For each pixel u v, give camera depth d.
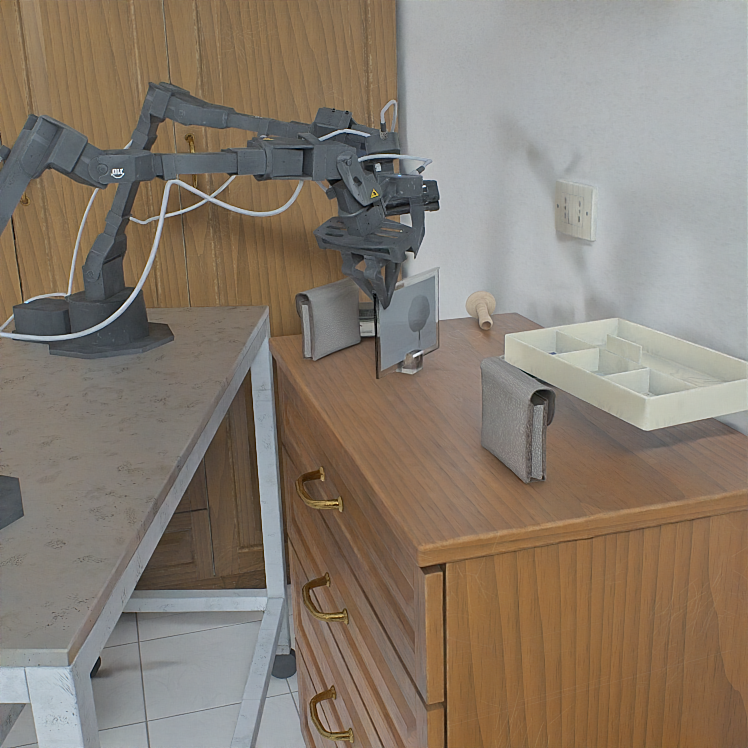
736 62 1.039
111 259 1.589
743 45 1.025
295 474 1.495
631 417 0.933
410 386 1.280
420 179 1.225
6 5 1.857
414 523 0.891
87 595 0.821
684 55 1.129
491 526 0.880
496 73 1.653
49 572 0.862
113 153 0.994
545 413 0.945
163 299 2.108
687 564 0.953
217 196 2.084
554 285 1.531
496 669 0.922
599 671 0.960
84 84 1.939
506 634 0.914
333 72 2.074
